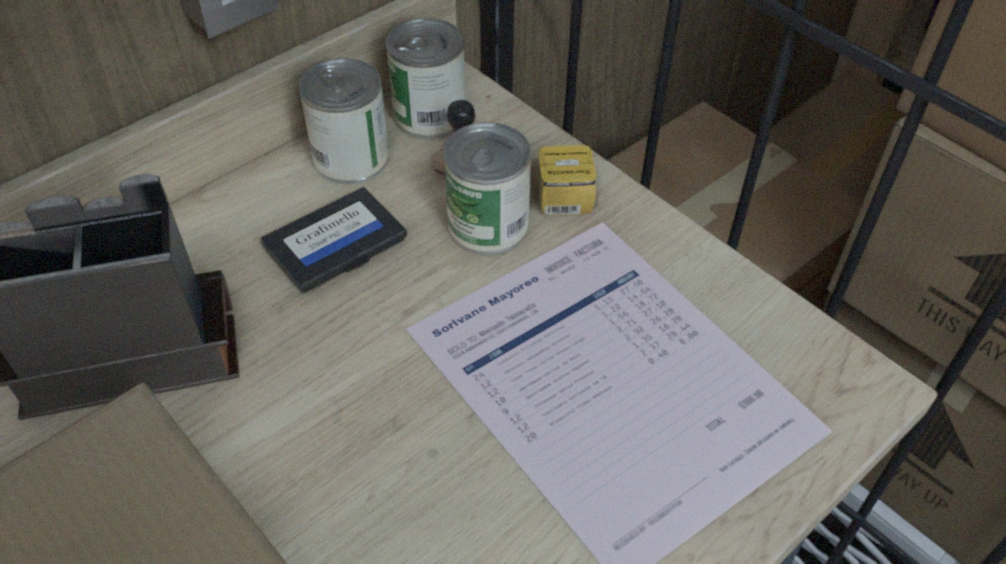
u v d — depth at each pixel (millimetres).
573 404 751
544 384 763
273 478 708
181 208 892
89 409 746
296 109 934
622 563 665
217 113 870
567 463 717
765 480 709
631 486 705
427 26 935
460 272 843
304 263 827
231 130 893
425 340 791
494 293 825
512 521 687
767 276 843
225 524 569
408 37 922
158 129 836
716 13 1438
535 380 766
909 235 967
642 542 676
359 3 943
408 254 856
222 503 578
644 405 751
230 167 919
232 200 899
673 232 877
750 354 787
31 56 744
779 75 799
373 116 872
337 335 796
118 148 819
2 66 733
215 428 736
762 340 796
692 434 734
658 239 871
